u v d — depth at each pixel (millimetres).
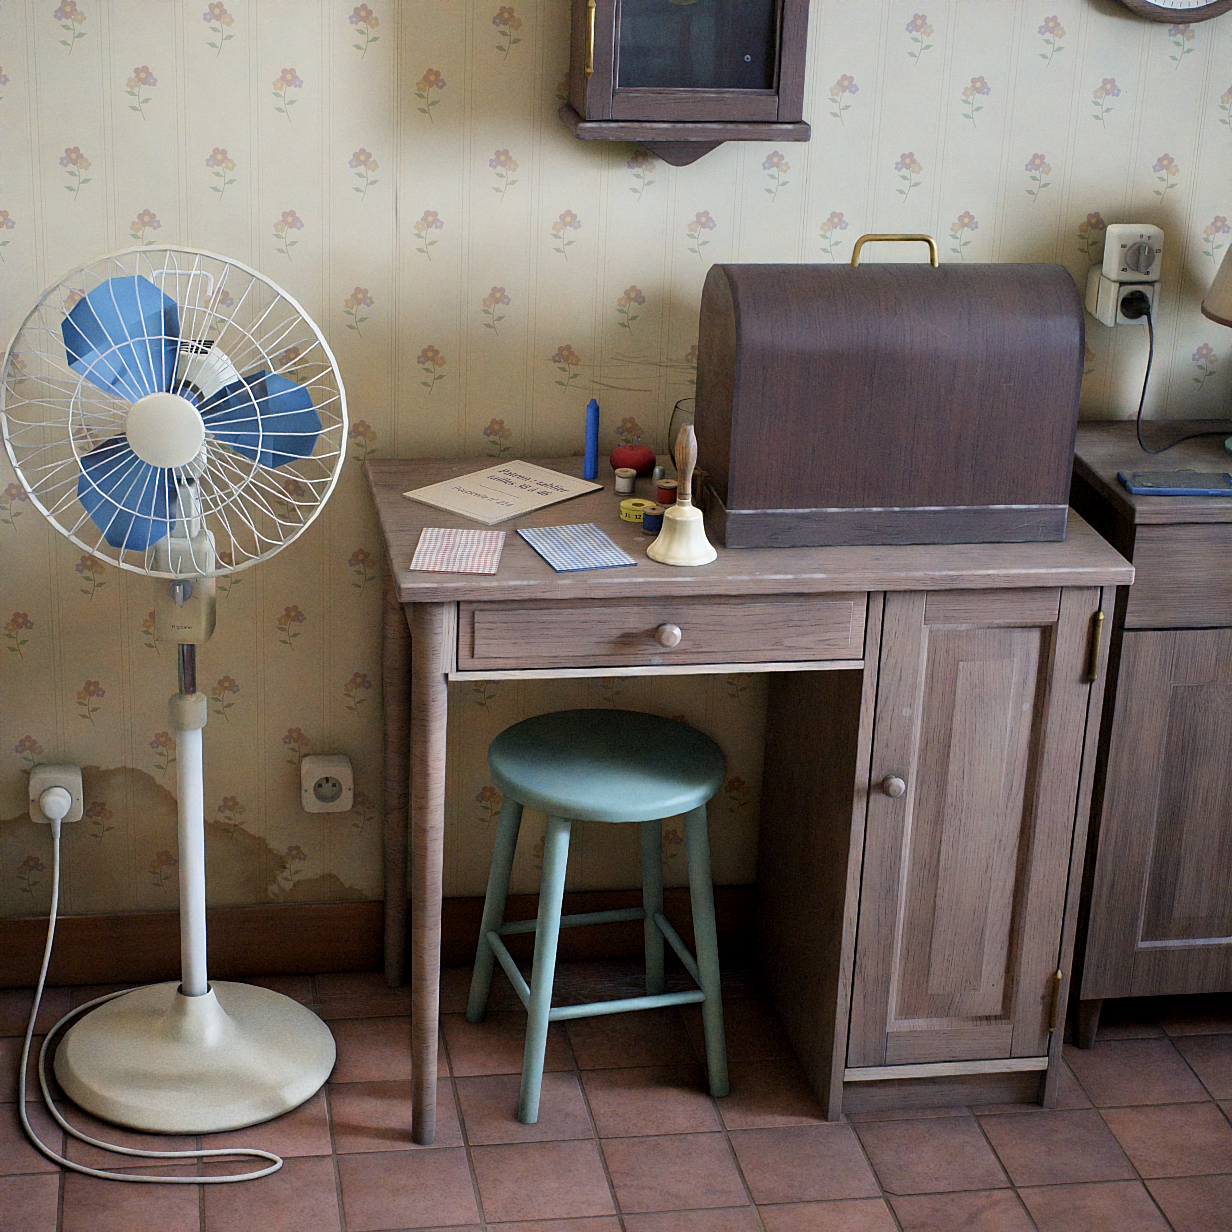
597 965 3599
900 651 3011
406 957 3557
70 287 3146
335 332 3225
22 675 3319
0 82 3043
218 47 3072
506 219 3210
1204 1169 3169
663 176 3224
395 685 3349
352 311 3218
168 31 3055
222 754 3407
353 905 3514
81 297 3153
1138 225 3297
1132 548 3123
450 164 3172
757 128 3080
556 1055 3365
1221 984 3377
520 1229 2992
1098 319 3398
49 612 3294
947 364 2964
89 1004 3430
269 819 3454
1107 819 3253
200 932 3233
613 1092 3284
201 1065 3225
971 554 3017
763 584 2923
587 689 3465
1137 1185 3130
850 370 2946
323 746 3429
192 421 2879
